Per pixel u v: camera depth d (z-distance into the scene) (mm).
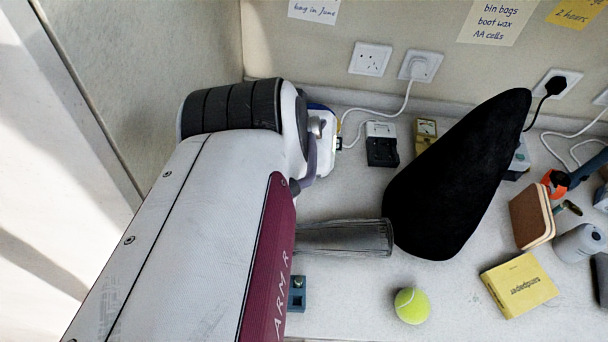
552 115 976
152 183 337
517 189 897
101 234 345
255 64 871
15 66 172
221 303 117
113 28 237
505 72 866
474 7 729
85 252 389
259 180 169
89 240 359
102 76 229
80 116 212
